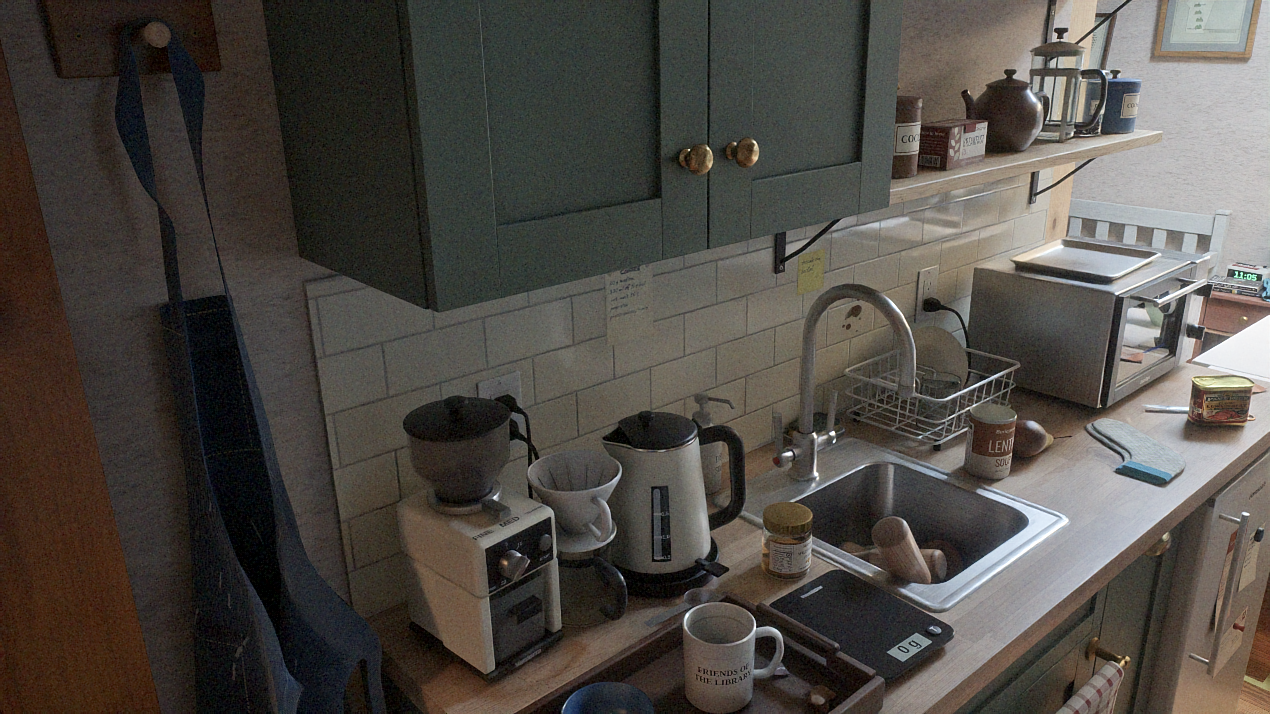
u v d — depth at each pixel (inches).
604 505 46.03
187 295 40.92
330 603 41.86
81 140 36.91
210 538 41.22
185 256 40.47
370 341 46.74
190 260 40.64
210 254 41.13
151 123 38.37
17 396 32.60
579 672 45.89
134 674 37.74
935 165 63.81
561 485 50.08
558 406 55.78
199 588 42.21
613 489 48.05
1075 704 55.01
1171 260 78.70
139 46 36.80
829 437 65.22
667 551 51.21
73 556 35.09
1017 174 66.24
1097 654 59.95
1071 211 172.74
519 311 52.24
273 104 41.32
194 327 41.39
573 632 48.89
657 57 38.70
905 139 59.93
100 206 37.90
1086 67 95.49
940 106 74.68
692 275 60.47
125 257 38.95
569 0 35.48
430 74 32.21
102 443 40.13
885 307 55.98
